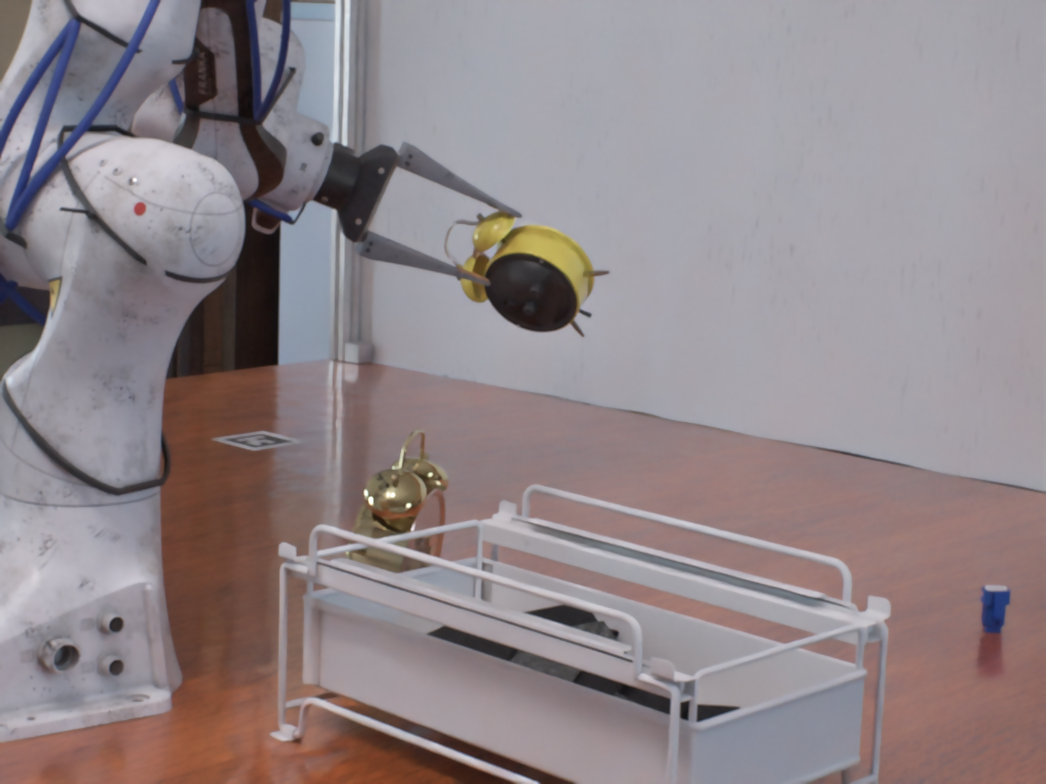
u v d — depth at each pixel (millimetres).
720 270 2519
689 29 2509
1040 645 1690
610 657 1203
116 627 1435
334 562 1367
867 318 2390
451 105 2791
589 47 2623
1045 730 1484
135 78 1441
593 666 1213
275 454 2306
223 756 1374
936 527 2078
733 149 2488
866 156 2367
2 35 4706
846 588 1319
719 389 2540
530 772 1365
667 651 1408
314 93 4270
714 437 2488
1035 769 1405
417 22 2812
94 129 1448
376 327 2928
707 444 2446
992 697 1554
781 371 2472
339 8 2857
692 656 1393
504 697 1289
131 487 1447
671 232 2563
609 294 2636
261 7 1736
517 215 2062
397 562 1602
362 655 1379
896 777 1380
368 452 2334
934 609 1784
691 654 1393
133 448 1449
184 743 1396
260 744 1399
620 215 2612
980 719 1503
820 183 2409
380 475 1616
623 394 2644
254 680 1531
